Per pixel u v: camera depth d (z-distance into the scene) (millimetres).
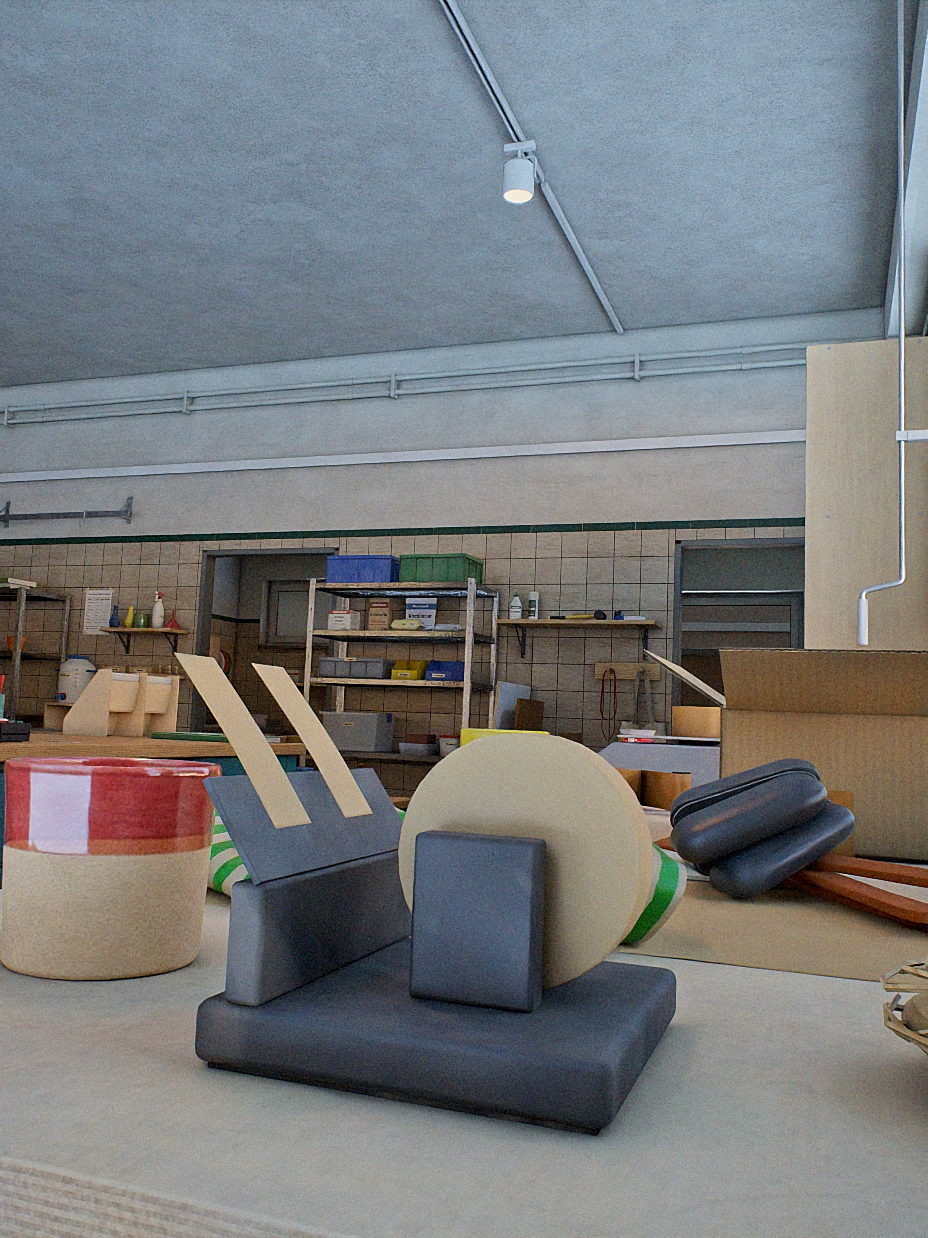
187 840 421
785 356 5635
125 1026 343
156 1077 296
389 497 6352
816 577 2438
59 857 399
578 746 338
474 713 6008
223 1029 302
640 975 360
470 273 5296
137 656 6848
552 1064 269
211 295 5713
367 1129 265
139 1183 229
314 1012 297
